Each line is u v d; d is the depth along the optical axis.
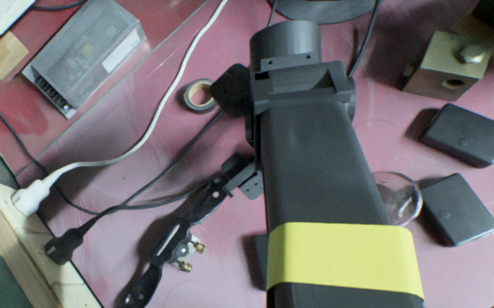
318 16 0.581
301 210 0.186
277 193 0.199
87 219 0.651
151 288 0.577
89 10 0.670
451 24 0.528
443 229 0.470
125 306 0.580
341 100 0.246
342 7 0.569
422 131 0.516
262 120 0.258
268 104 0.258
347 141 0.215
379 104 0.539
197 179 0.603
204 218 0.558
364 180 0.190
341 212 0.179
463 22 0.513
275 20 0.610
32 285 0.438
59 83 0.709
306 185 0.197
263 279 0.525
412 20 0.545
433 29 0.534
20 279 0.444
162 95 0.649
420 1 0.546
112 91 0.682
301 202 0.190
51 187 0.686
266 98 0.259
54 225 0.670
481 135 0.474
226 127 0.603
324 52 0.576
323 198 0.188
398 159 0.519
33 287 0.437
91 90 0.684
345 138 0.217
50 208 0.679
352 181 0.192
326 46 0.577
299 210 0.186
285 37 0.335
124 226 0.627
